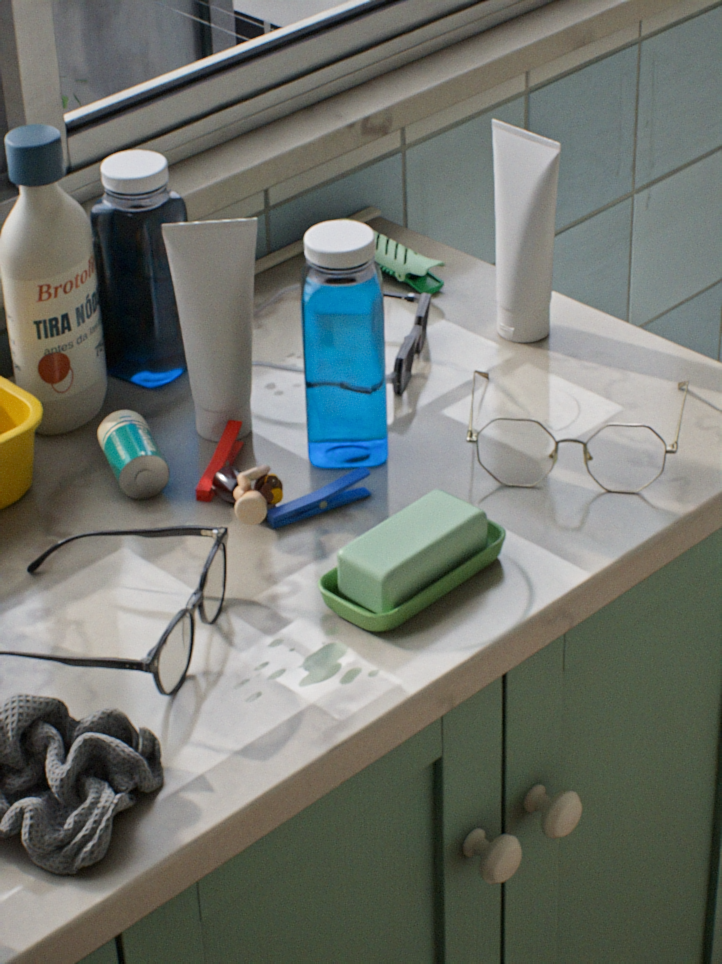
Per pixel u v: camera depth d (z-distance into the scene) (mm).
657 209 2113
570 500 1463
